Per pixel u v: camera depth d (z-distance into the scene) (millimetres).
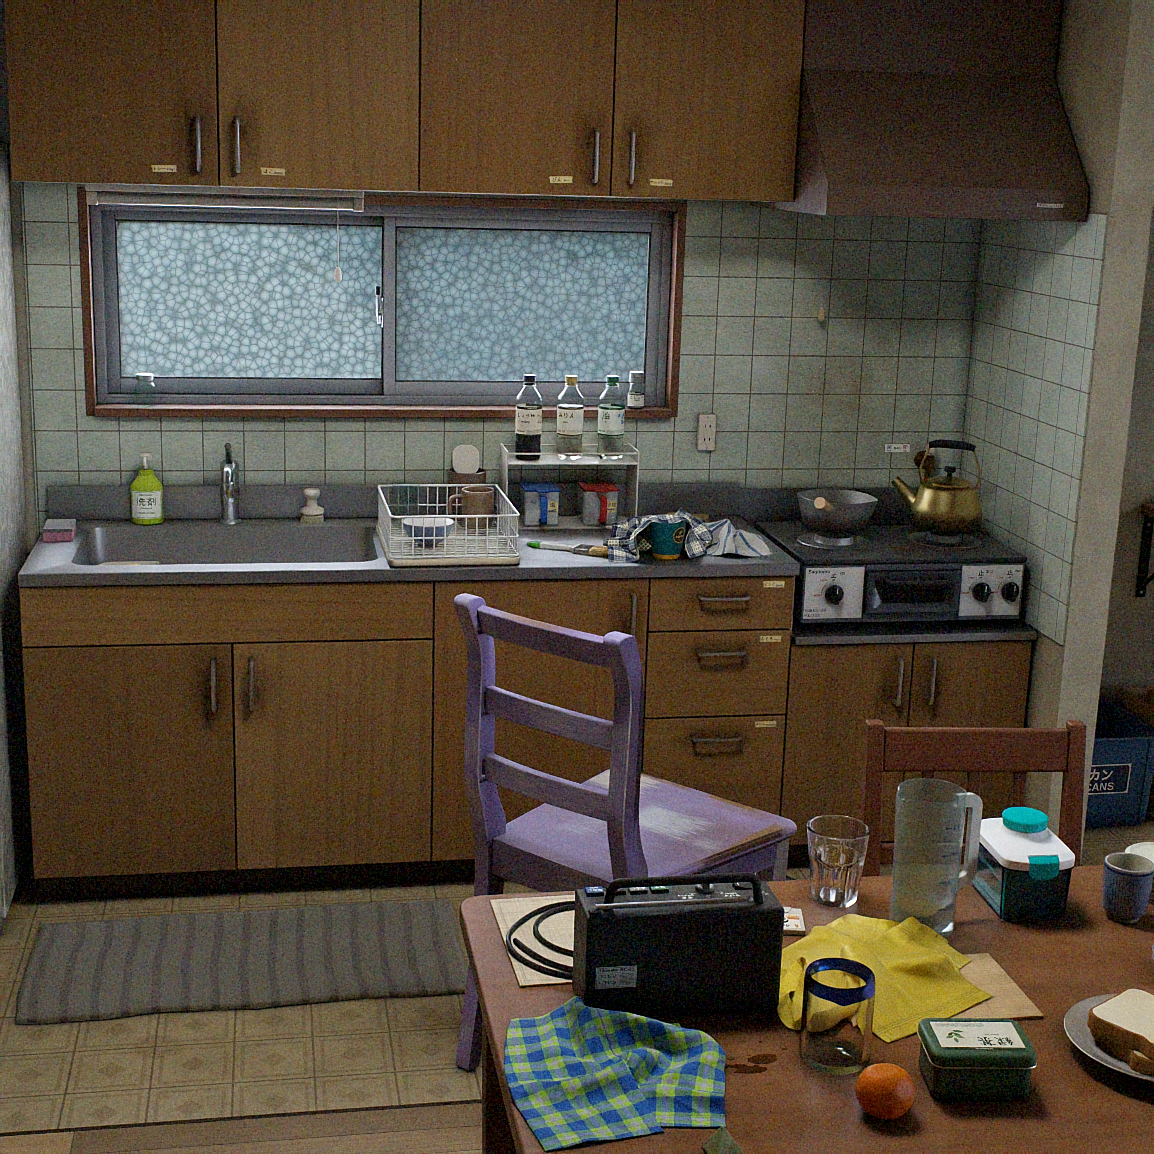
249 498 4220
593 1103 1854
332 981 3544
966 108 3878
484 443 4311
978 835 2326
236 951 3674
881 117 3823
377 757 3890
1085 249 3845
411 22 3685
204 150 3673
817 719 4064
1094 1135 1830
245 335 4246
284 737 3839
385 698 3859
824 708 4061
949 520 4142
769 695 4027
